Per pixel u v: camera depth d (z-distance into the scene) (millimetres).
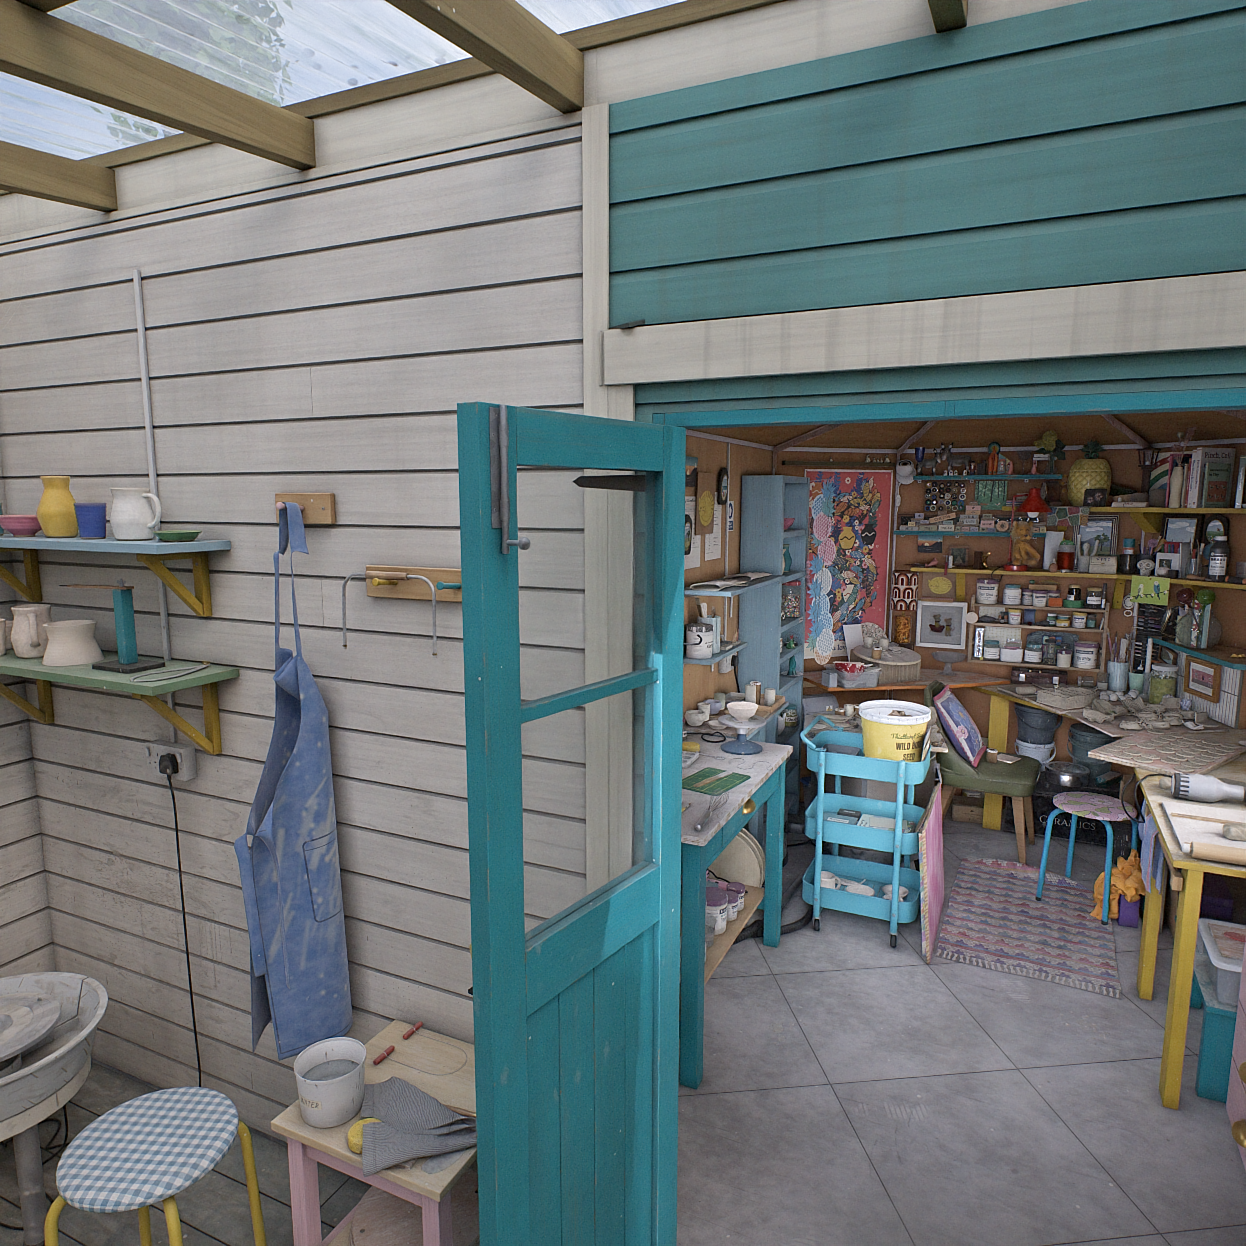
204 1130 1779
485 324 1715
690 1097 2510
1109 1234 2045
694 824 2495
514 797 1250
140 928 2473
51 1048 2099
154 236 2076
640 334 1557
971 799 4710
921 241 1358
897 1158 2279
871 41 1360
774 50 1424
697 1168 2245
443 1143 1641
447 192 1711
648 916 1590
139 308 2118
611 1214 1600
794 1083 2571
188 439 2120
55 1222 1656
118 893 2500
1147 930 2969
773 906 3324
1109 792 4272
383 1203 1869
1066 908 3655
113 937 2536
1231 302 1182
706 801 2684
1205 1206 2126
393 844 2009
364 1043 2140
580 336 1629
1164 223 1218
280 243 1912
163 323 2103
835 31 1380
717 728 3466
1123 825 4049
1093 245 1258
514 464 1189
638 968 1603
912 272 1367
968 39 1291
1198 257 1206
